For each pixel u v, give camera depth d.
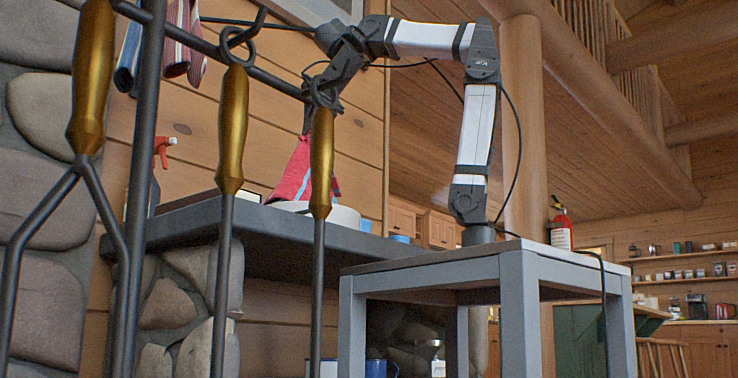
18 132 0.962
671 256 6.651
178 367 0.830
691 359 6.098
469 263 0.742
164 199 1.200
